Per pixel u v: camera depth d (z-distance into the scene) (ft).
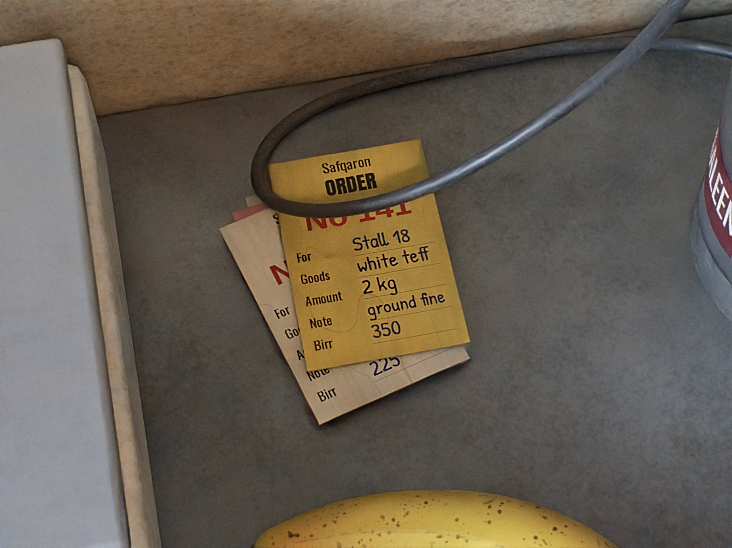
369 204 2.429
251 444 2.414
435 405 2.439
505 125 2.659
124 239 2.572
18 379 2.074
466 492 2.280
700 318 2.499
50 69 2.287
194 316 2.510
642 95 2.682
